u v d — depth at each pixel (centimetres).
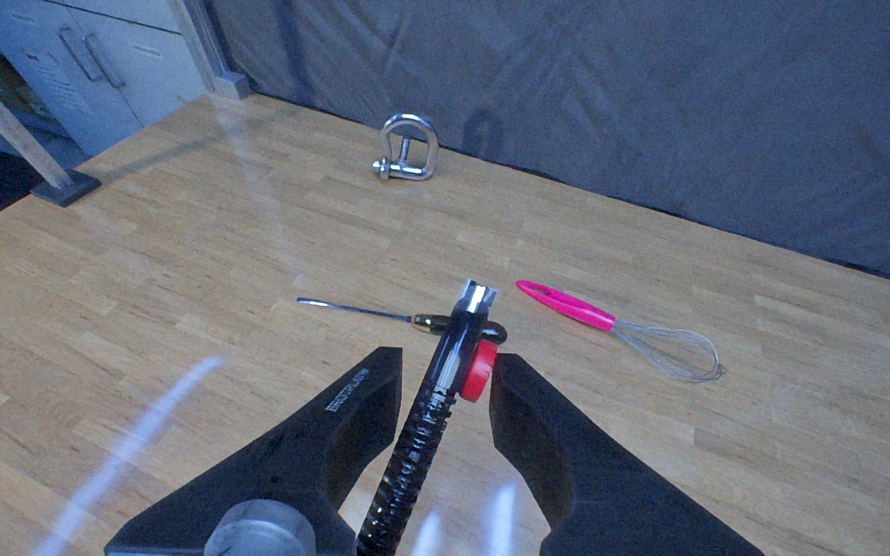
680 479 36.9
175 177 58.9
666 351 45.5
